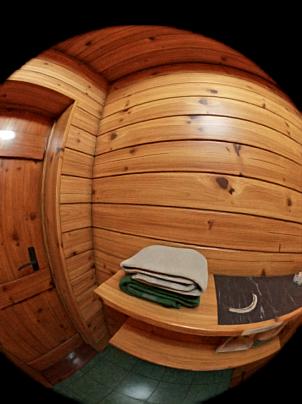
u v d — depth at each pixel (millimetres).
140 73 359
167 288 234
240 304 183
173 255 314
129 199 492
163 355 269
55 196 412
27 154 349
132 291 278
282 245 212
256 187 264
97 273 657
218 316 174
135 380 317
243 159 272
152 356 268
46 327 410
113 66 291
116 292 288
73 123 387
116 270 577
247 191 285
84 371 318
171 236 430
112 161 511
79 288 539
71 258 502
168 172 411
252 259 289
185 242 409
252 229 287
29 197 430
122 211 515
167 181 413
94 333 604
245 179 282
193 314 201
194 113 317
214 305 214
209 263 372
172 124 367
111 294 277
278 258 220
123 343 340
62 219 451
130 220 502
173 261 275
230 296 228
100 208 574
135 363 542
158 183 429
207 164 340
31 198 442
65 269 466
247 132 234
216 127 293
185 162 374
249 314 136
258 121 185
